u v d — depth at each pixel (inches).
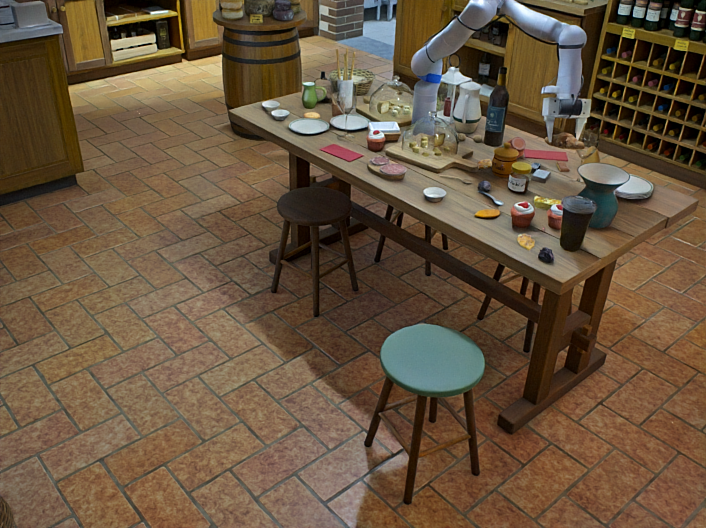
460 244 140.68
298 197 117.73
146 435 95.98
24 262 131.98
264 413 99.82
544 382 97.19
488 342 114.33
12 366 107.27
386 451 94.27
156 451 93.53
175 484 88.98
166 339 113.46
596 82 175.68
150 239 139.94
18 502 86.22
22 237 139.69
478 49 209.82
